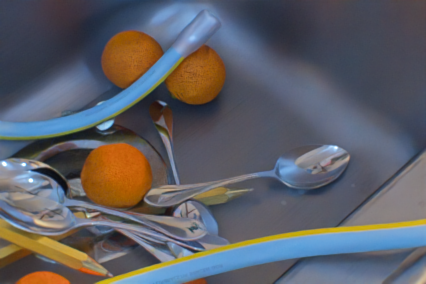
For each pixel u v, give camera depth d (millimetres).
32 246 569
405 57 614
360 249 442
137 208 611
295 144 660
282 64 689
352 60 647
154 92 682
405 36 606
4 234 579
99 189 587
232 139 660
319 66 670
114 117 656
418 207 470
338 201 633
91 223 581
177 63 640
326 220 623
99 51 688
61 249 561
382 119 651
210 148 654
